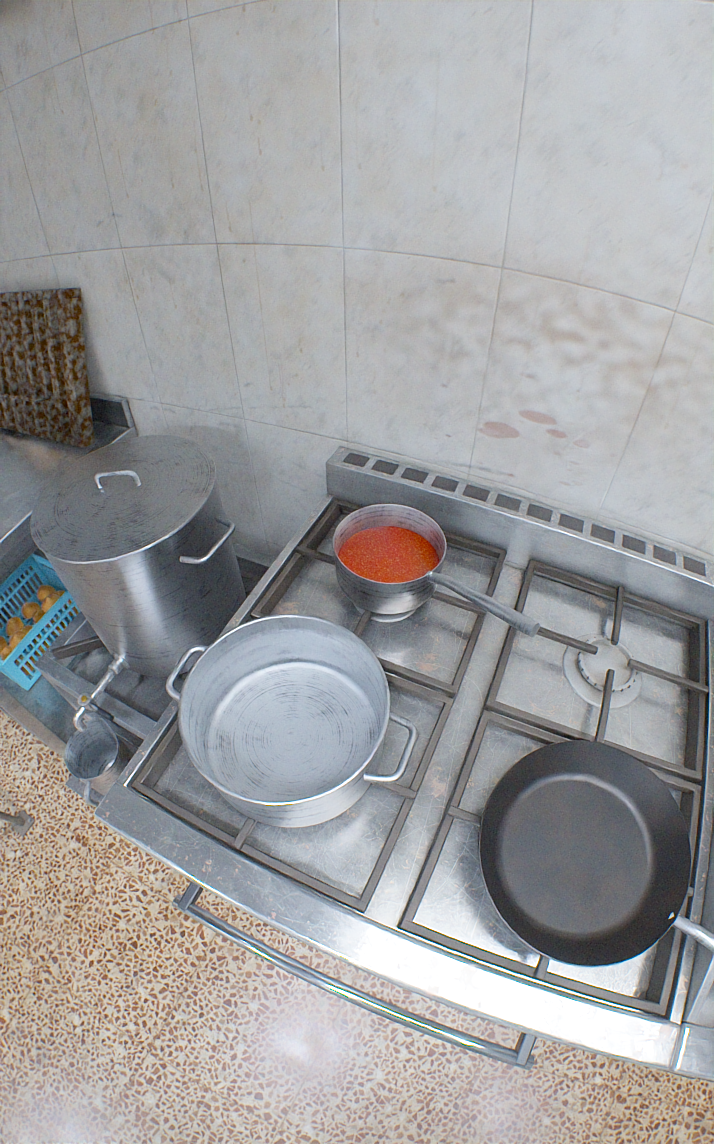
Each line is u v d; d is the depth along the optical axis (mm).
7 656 1464
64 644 1141
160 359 994
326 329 791
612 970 484
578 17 320
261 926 1204
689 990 424
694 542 762
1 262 936
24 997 1016
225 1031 1016
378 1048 994
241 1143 825
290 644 676
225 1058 970
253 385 949
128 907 1218
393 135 511
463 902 556
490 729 710
